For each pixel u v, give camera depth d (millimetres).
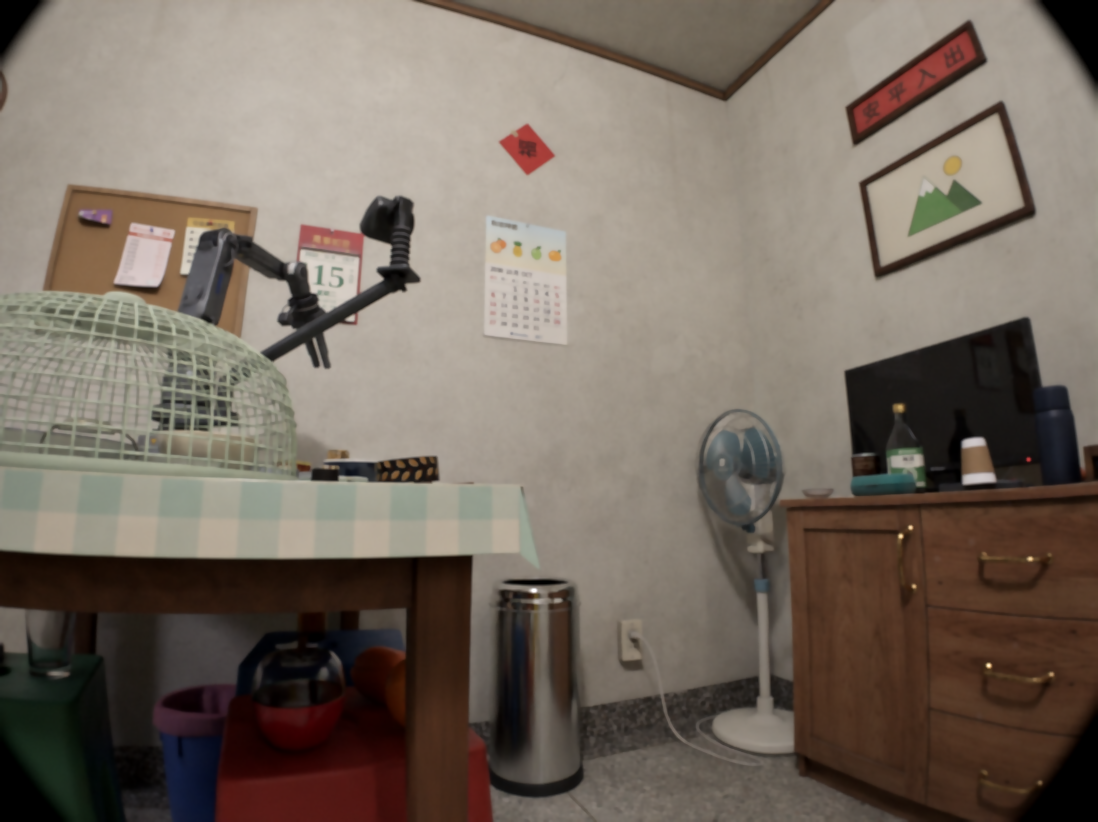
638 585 1854
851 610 1280
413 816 424
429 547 426
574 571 1776
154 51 1544
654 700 1799
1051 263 1221
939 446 1338
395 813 545
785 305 2078
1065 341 1187
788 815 1172
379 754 575
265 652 973
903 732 1109
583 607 1765
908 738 1088
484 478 1717
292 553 388
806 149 2009
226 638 1371
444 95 1907
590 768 1475
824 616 1352
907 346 1601
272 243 1596
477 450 1724
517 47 2069
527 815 1225
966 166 1426
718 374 2149
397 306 1709
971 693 979
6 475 327
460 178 1872
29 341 376
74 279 1361
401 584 456
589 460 1868
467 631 463
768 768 1425
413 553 420
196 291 974
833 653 1312
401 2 1910
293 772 519
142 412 1389
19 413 1267
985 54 1356
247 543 378
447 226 1821
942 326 1499
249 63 1657
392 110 1820
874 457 1438
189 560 399
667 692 1824
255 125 1633
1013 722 888
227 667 1359
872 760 1166
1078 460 900
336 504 408
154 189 1489
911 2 1573
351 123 1756
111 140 1459
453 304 1781
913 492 1207
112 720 1226
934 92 1512
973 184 1407
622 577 1837
